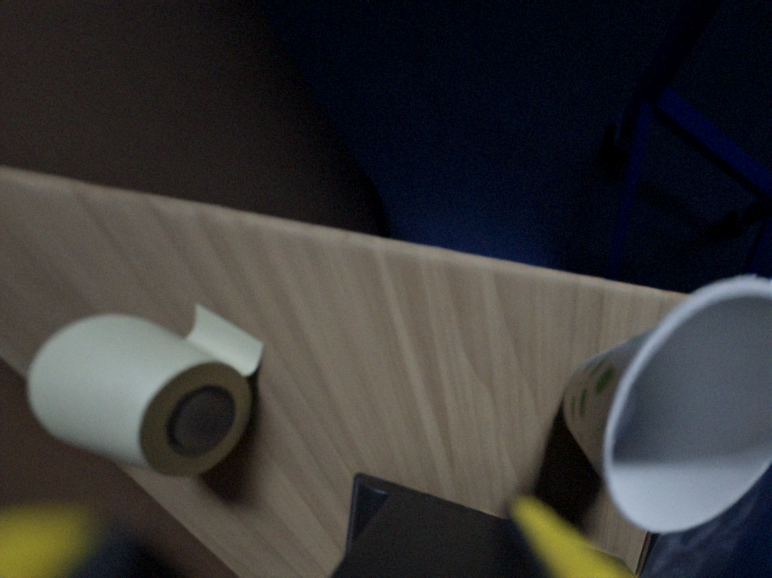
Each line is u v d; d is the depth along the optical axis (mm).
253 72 252
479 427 159
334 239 103
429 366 135
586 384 113
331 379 127
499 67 526
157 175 160
